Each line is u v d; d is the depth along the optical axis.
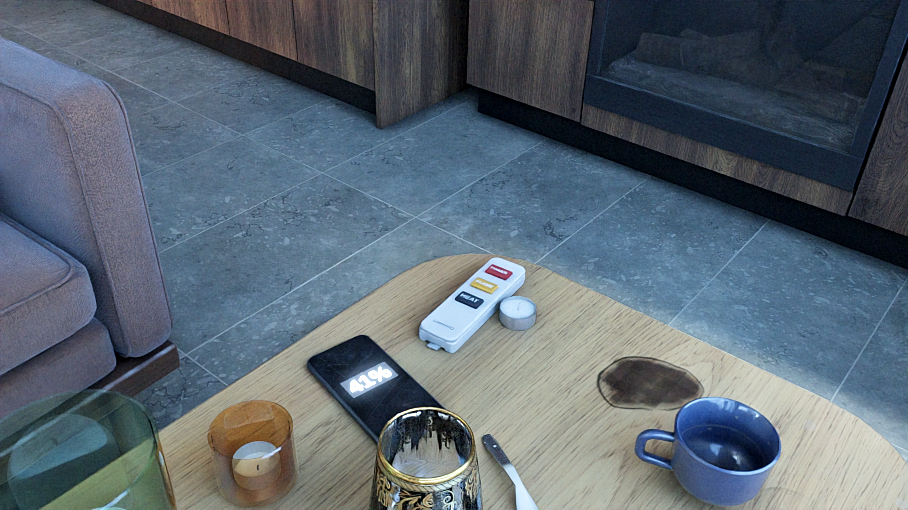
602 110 1.920
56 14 2.829
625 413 0.740
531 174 1.973
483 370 0.782
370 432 0.704
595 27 1.826
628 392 0.761
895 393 1.378
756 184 1.749
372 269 1.635
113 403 1.062
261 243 1.701
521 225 1.783
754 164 1.732
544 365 0.790
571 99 1.964
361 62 2.089
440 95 2.299
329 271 1.626
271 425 0.717
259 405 0.737
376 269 1.635
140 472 0.671
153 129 2.122
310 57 2.213
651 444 0.710
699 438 0.689
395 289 0.884
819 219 1.755
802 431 0.727
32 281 0.905
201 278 1.596
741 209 1.862
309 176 1.939
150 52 2.561
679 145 1.829
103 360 1.030
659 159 1.948
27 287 0.899
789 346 1.472
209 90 2.333
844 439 0.720
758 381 0.779
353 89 2.240
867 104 1.524
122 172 0.932
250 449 0.673
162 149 2.032
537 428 0.722
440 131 2.153
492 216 1.811
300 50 2.227
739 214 1.844
